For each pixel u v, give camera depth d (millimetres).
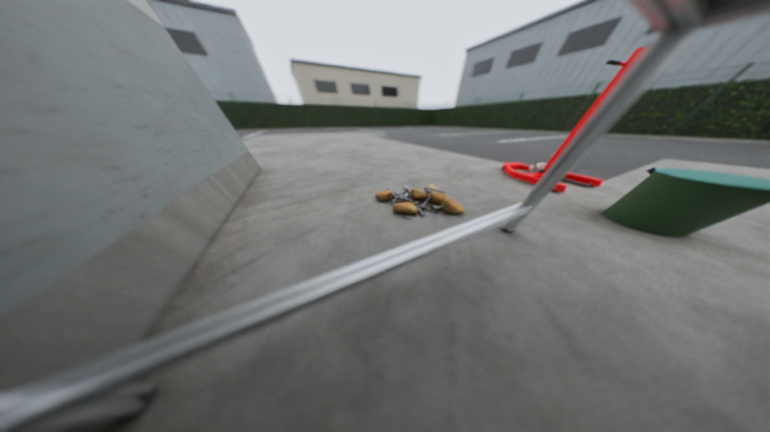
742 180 604
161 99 759
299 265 590
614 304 465
